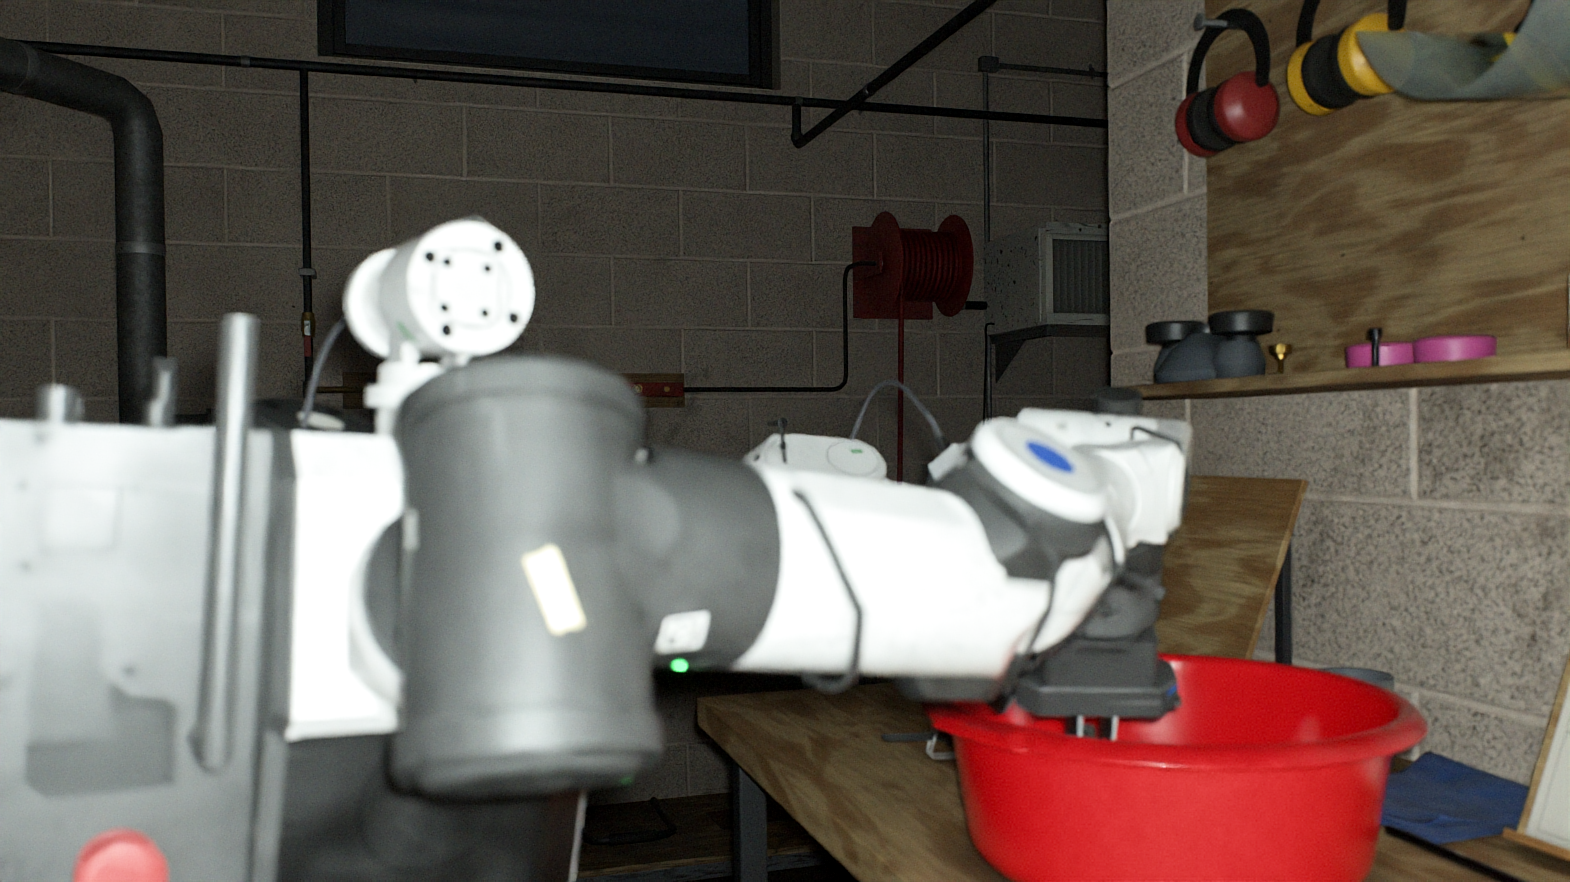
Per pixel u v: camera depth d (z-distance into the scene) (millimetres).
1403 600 1359
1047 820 917
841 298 3797
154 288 2872
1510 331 1208
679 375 3634
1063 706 938
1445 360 1087
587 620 434
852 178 3804
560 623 428
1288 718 1129
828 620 517
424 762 414
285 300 3325
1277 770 863
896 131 3847
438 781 423
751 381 3713
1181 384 1456
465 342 633
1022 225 3978
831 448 1132
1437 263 1292
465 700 417
